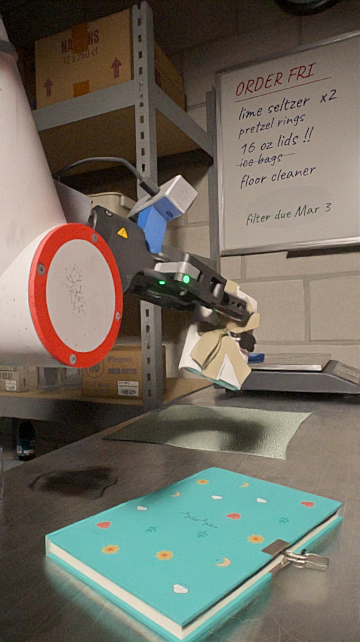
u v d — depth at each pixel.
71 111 1.137
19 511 0.437
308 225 1.326
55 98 1.190
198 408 0.900
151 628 0.267
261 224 1.389
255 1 1.399
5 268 0.217
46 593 0.304
